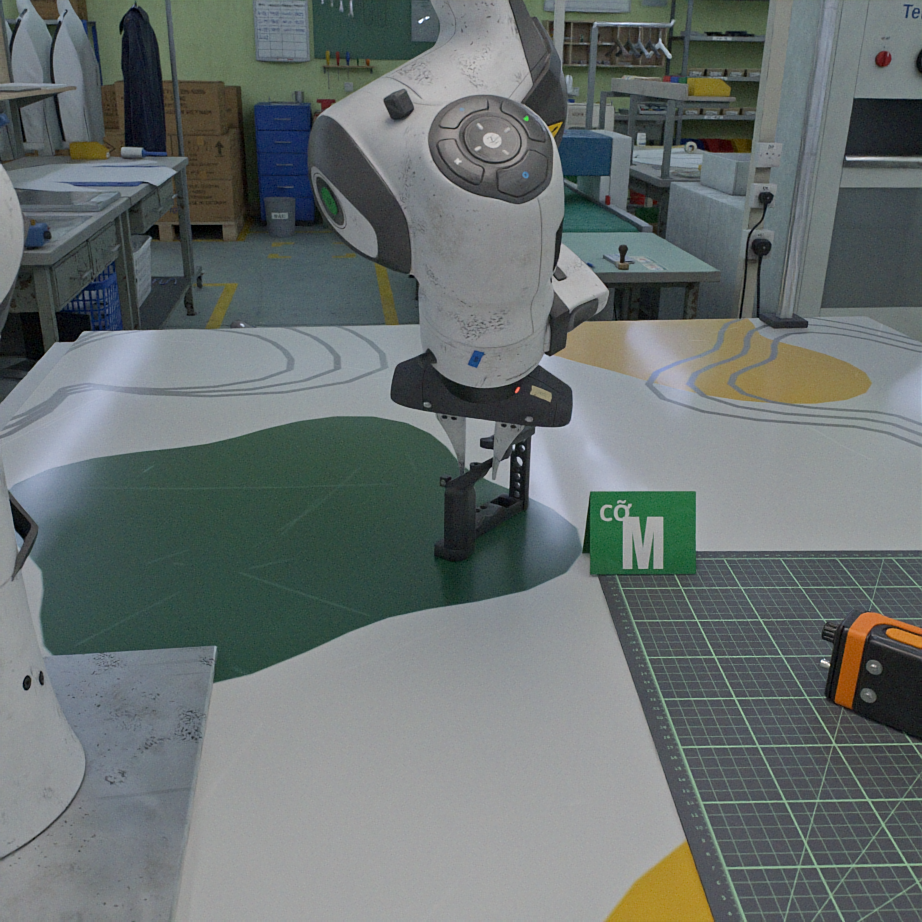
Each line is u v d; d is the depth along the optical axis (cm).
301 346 146.3
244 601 78.1
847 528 92.2
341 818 56.1
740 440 113.2
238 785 58.5
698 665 70.4
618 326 160.5
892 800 57.9
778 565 84.6
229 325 500.4
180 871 51.3
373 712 65.2
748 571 83.6
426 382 71.3
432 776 59.5
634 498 82.5
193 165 701.4
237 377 131.8
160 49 780.4
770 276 332.6
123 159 478.4
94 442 109.1
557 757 61.3
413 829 55.4
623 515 82.5
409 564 84.2
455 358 63.5
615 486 100.4
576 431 115.0
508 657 71.4
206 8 773.3
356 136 57.5
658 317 452.7
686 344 151.0
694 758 61.0
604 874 52.6
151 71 512.5
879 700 63.9
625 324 161.8
